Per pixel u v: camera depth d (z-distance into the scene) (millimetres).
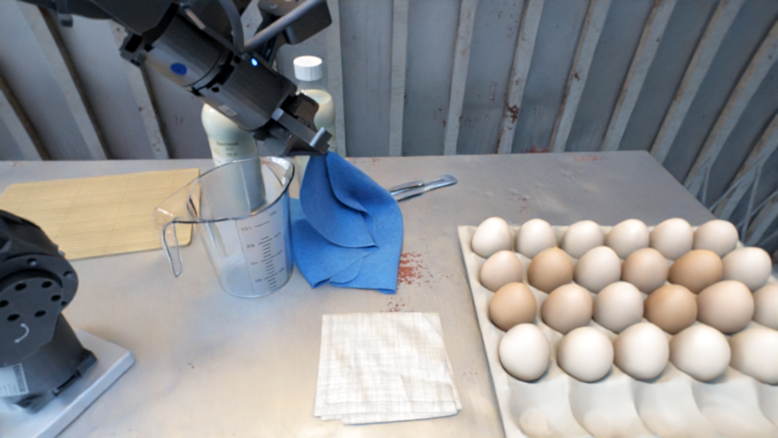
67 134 822
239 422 375
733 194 1002
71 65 741
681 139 931
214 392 395
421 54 780
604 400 385
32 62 745
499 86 828
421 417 378
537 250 494
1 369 335
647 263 457
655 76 841
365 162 696
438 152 903
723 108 895
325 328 443
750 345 391
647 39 773
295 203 576
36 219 563
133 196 604
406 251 540
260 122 395
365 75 795
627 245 497
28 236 330
